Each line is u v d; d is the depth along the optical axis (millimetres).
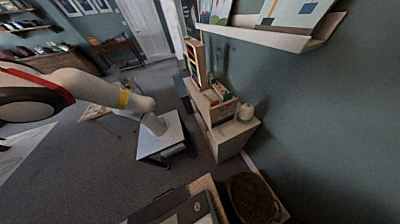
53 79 267
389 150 229
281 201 736
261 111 578
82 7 2321
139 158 666
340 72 253
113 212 905
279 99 442
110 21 2646
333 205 393
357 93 241
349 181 318
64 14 2291
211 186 412
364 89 230
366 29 202
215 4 549
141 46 3271
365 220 317
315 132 357
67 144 1490
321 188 413
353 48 223
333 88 275
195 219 259
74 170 1208
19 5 1957
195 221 258
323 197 420
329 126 314
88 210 933
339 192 356
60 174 1191
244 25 456
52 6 2108
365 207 305
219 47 746
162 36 3338
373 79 215
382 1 179
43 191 1082
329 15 230
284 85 398
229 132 558
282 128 485
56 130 1723
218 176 1016
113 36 2859
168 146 712
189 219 260
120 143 1409
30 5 2013
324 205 429
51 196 1042
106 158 1273
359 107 246
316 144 369
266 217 640
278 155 582
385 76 201
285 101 419
